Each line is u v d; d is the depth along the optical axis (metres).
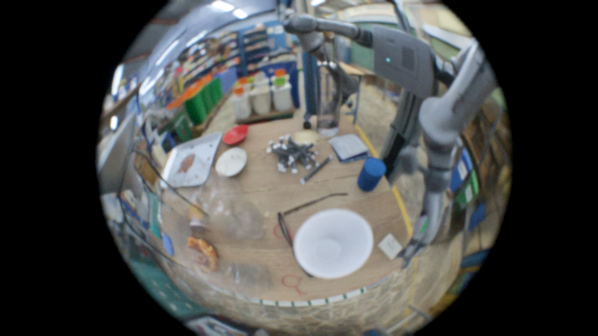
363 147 0.378
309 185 0.325
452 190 0.860
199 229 0.217
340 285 0.157
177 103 1.181
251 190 0.321
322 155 0.386
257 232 0.250
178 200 0.284
